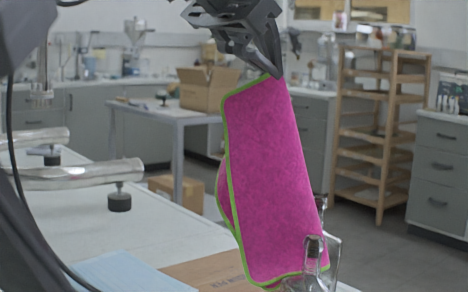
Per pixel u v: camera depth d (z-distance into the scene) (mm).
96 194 1183
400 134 4003
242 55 513
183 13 568
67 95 4159
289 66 5192
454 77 3226
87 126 4334
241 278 780
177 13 5524
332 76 4146
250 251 596
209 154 5234
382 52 4091
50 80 4134
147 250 874
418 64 3809
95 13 4915
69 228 956
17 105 3887
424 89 3783
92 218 1021
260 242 595
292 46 4782
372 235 3448
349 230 3542
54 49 4720
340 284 767
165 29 5471
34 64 4251
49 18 199
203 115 2772
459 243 3139
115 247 883
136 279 697
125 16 5135
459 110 3192
